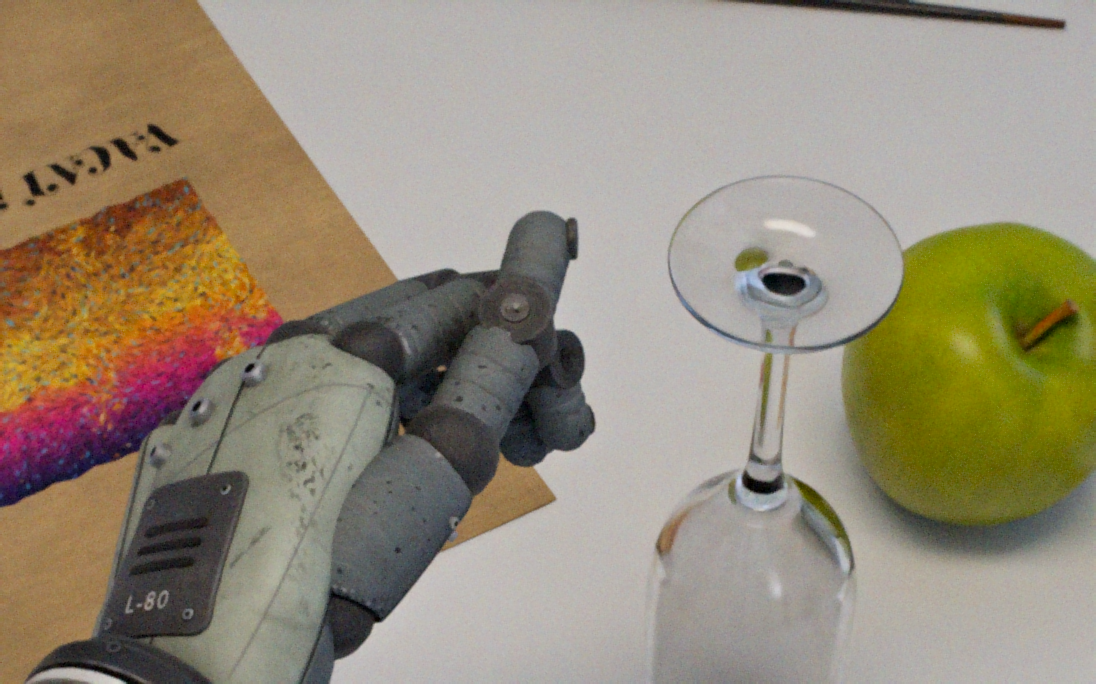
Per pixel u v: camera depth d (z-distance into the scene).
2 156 1.025
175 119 1.035
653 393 0.954
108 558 0.913
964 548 0.913
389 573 0.618
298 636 0.605
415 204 1.009
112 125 1.034
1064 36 1.059
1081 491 0.926
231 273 0.988
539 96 1.042
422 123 1.034
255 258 0.993
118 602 0.622
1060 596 0.900
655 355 0.965
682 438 0.942
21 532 0.919
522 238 0.652
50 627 0.896
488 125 1.033
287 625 0.604
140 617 0.613
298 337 0.643
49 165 1.022
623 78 1.048
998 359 0.845
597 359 0.964
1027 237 0.866
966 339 0.846
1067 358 0.858
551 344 0.651
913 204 1.007
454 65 1.053
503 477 0.931
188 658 0.602
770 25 1.064
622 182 1.015
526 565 0.910
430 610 0.900
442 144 1.028
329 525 0.614
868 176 1.015
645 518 0.922
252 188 1.013
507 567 0.910
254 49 1.060
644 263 0.991
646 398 0.953
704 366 0.961
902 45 1.057
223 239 0.998
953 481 0.865
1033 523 0.919
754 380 0.957
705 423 0.946
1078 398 0.852
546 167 1.020
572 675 0.884
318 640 0.609
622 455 0.938
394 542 0.617
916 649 0.889
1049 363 0.856
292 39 1.063
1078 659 0.886
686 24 1.065
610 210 1.007
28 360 0.965
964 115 1.034
